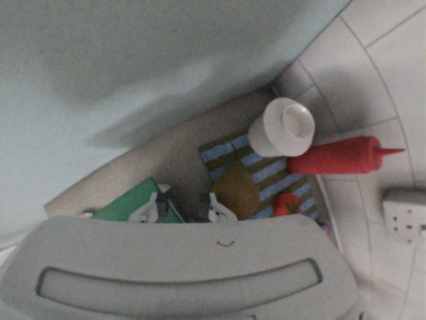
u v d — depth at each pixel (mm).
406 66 72
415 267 101
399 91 92
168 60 107
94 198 240
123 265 55
